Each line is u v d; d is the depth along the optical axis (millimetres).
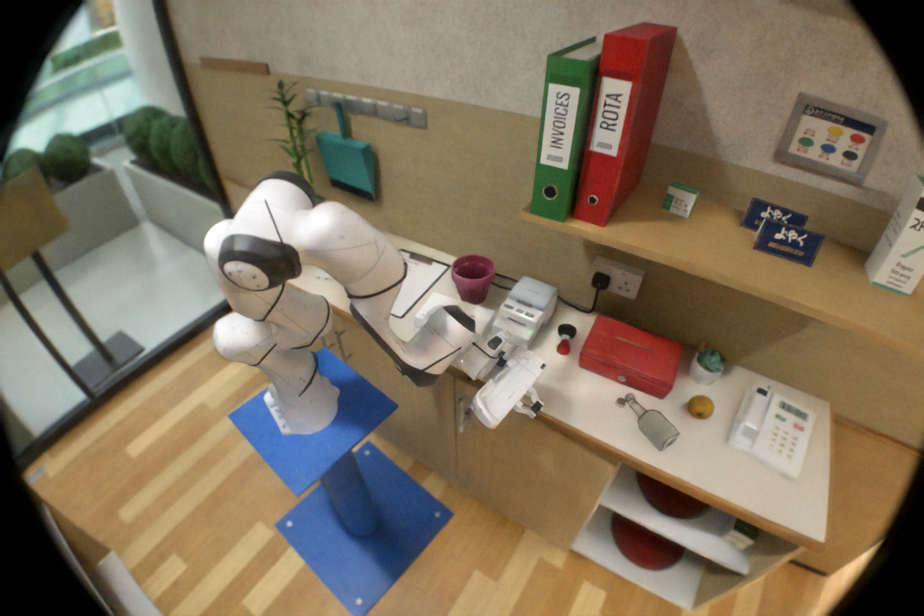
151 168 3186
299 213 640
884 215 763
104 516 1614
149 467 1816
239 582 1478
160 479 1776
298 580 1500
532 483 1339
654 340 1137
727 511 880
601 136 763
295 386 972
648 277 1180
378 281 676
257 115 1742
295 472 996
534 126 1109
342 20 1234
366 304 700
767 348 1091
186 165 2686
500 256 1445
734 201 938
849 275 755
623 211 920
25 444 1820
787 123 788
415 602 1459
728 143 876
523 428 1176
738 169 894
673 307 1189
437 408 1399
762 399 1011
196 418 2033
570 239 1251
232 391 2167
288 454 1032
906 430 954
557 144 788
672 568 1439
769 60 744
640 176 1005
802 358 1046
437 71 1169
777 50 726
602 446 993
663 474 931
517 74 1051
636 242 828
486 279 1275
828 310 678
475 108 1173
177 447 1905
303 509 1702
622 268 1182
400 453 1921
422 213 1535
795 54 711
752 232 865
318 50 1354
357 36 1240
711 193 958
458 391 1257
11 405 1762
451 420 1393
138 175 3083
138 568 1469
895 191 725
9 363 2230
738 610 1387
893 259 687
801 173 823
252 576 1499
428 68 1178
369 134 1453
